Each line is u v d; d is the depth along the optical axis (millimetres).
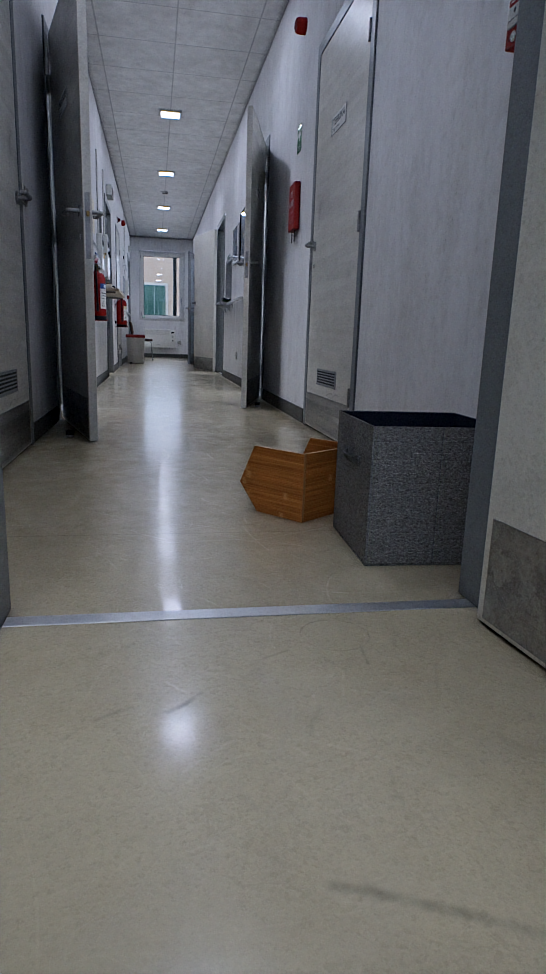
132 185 10219
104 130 7511
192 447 3096
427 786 773
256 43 5171
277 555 1584
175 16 4780
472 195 1933
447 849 677
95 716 891
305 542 1694
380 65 2705
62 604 1255
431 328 2226
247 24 4864
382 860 660
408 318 2427
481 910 605
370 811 728
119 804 726
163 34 5072
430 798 752
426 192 2259
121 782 761
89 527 1759
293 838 685
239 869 642
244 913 593
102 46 5321
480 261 1889
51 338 3649
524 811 737
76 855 653
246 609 1256
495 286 1225
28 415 2922
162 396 5669
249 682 993
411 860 661
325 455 1905
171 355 16188
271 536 1736
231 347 8034
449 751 841
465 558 1352
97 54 5476
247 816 714
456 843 686
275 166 5047
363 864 654
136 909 594
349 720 902
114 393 5797
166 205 11687
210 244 9709
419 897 617
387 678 1019
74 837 676
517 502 1107
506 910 606
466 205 1970
